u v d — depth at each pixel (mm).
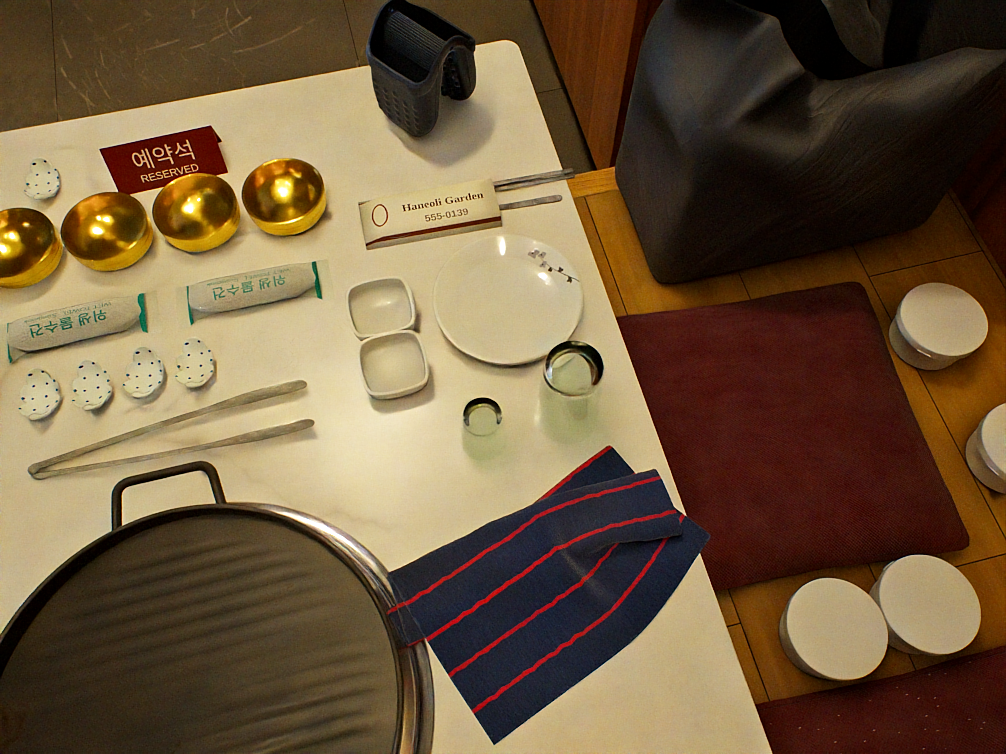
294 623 708
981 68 956
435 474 814
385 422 838
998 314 1290
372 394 824
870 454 1147
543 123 999
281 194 949
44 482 813
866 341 1225
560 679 732
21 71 1908
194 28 1964
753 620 1098
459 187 942
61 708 687
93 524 795
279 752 667
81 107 1864
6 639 697
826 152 1030
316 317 889
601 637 745
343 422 838
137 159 937
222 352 871
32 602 708
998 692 1021
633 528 767
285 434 833
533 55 1927
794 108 1047
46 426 837
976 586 1116
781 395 1188
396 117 968
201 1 2001
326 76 1032
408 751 702
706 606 761
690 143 1073
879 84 997
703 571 774
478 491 807
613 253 1340
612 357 867
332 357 869
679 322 1243
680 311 1267
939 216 1367
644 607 758
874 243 1346
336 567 725
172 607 717
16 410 845
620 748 711
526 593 756
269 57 1926
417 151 982
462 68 929
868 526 1107
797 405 1182
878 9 1092
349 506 801
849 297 1264
